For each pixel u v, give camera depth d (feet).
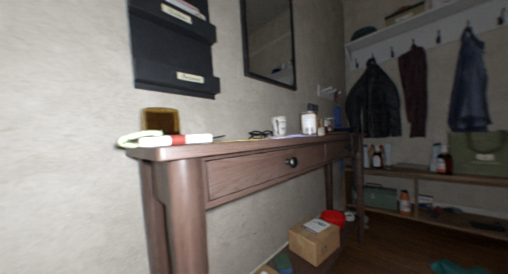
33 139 1.230
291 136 2.033
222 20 2.431
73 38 1.379
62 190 1.326
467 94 4.138
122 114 1.599
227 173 1.194
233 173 1.232
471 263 3.176
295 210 3.768
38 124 1.247
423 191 5.186
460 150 3.980
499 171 3.566
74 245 1.367
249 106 2.794
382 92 5.359
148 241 1.484
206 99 2.232
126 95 1.623
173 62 1.932
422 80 4.797
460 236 3.977
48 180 1.277
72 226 1.361
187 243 0.941
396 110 4.966
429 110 4.969
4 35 1.149
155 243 1.451
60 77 1.326
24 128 1.202
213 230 2.280
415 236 4.077
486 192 4.353
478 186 4.437
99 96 1.486
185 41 2.035
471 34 4.175
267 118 3.119
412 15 4.659
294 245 2.797
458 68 4.240
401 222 4.733
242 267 2.638
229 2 2.526
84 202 1.411
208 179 1.089
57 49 1.317
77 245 1.379
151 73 1.646
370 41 5.605
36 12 1.247
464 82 4.145
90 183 1.438
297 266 2.519
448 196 4.827
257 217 2.894
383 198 5.028
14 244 1.166
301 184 3.972
